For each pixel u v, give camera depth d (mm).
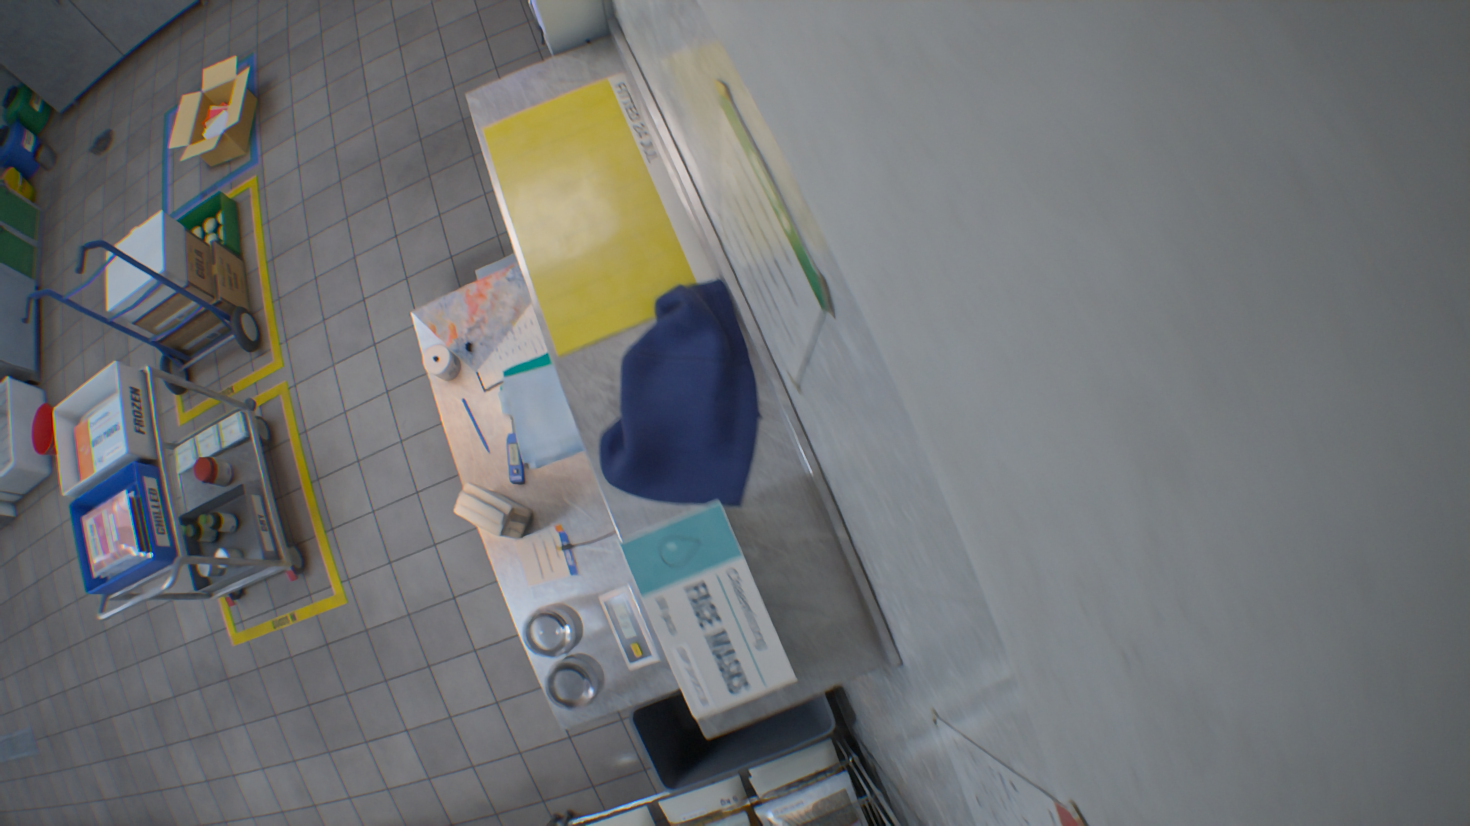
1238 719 204
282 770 2340
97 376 1650
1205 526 205
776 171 563
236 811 2286
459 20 2968
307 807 2313
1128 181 186
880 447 597
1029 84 211
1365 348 116
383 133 2852
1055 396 284
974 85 244
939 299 365
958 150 279
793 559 935
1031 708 443
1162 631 250
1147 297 199
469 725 2409
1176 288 184
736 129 617
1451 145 72
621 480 938
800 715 2095
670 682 1597
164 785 2283
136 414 1701
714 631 802
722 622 804
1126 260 203
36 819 2136
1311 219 121
